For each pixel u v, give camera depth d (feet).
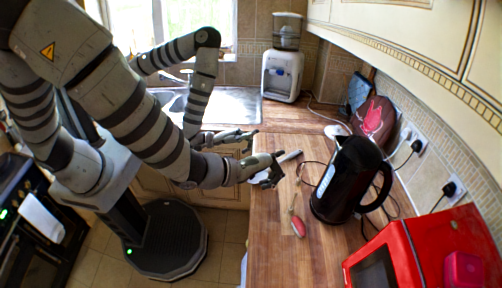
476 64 0.347
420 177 1.789
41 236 2.148
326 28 2.104
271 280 1.359
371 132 2.699
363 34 1.272
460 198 1.082
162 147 0.801
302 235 1.630
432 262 0.613
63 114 1.638
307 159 2.571
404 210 1.794
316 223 1.803
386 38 0.972
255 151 2.694
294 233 1.727
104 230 4.241
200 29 1.807
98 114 0.556
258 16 3.526
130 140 0.684
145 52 2.015
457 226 0.719
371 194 2.048
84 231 3.885
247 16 3.539
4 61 0.266
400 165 2.236
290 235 1.711
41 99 0.555
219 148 3.492
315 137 2.971
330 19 1.942
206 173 1.202
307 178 2.300
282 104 3.829
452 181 1.218
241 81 4.530
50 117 0.720
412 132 1.977
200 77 1.957
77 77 0.429
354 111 3.408
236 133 2.226
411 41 0.737
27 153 2.382
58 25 0.311
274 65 3.449
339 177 1.460
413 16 0.663
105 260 3.549
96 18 3.651
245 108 3.667
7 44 0.233
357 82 3.244
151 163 0.857
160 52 1.936
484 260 0.438
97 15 3.647
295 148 2.753
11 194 1.697
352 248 1.534
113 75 0.518
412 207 1.807
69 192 1.394
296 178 2.303
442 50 0.526
